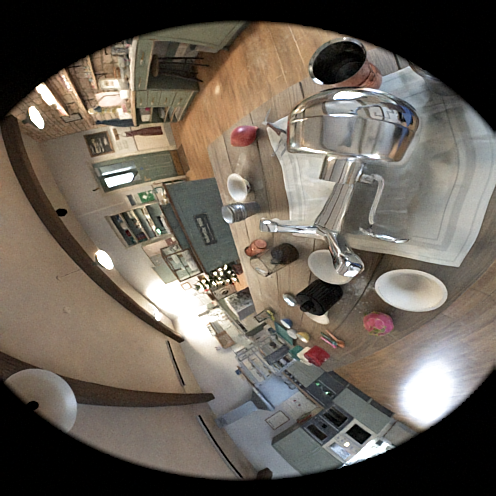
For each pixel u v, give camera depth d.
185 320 5.007
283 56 0.407
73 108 0.963
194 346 3.909
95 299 1.903
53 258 1.398
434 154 0.105
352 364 1.641
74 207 2.279
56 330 0.905
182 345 3.965
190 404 1.755
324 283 0.394
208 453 0.747
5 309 0.506
